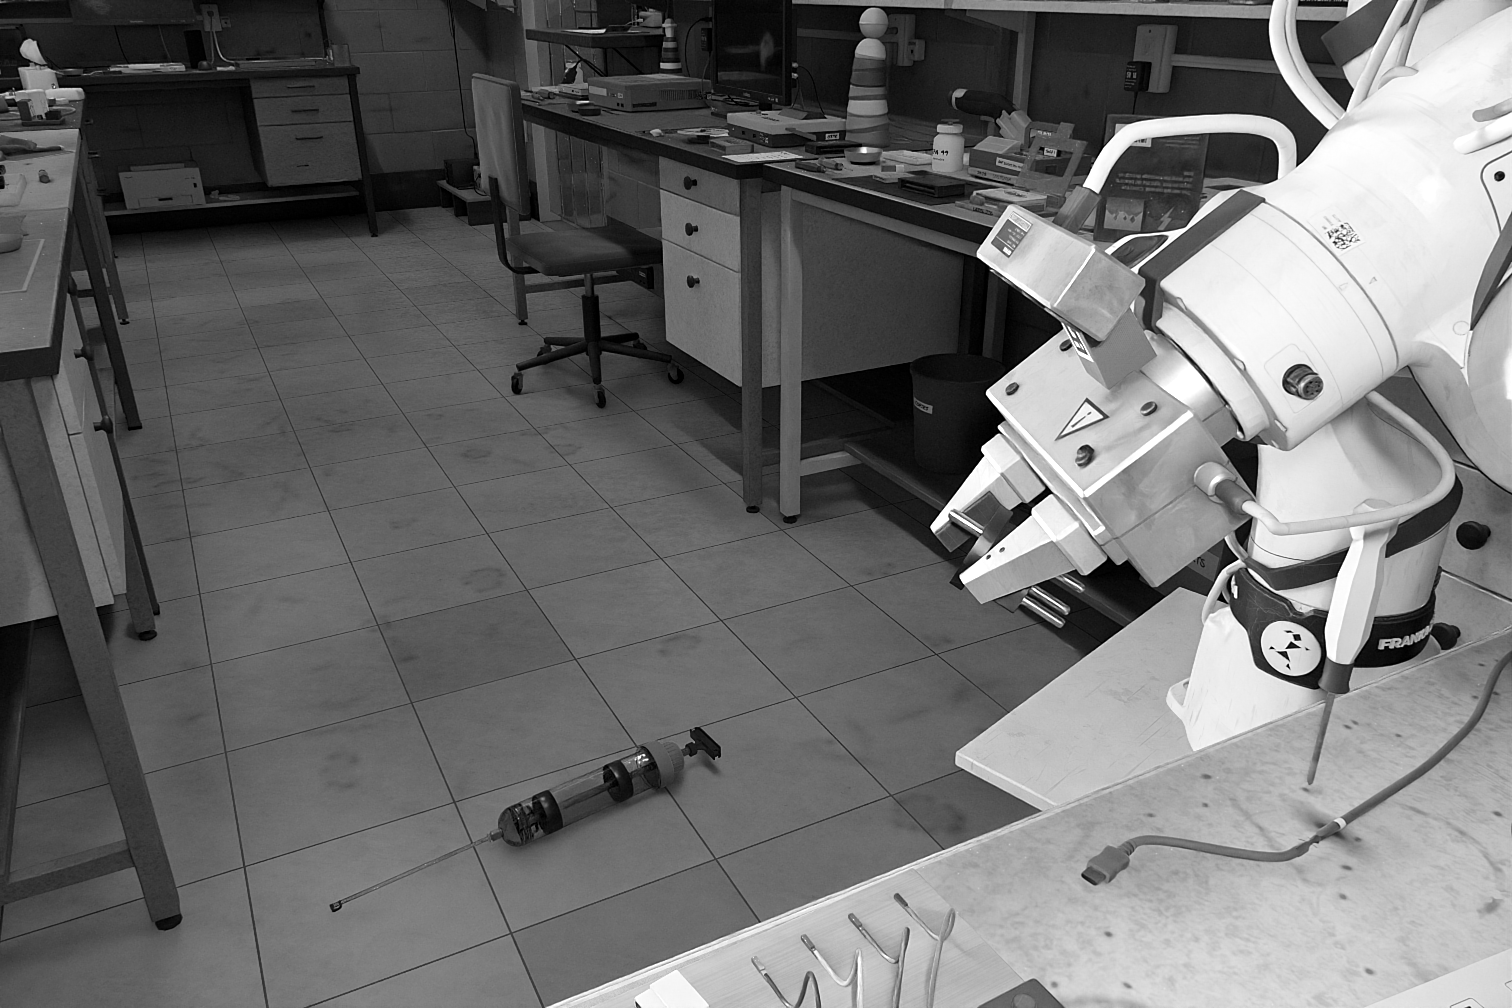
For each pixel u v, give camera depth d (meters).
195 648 2.157
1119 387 0.431
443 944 1.493
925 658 2.115
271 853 1.650
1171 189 1.553
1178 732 0.827
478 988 1.428
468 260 5.123
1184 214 1.557
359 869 1.620
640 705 1.982
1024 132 2.231
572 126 3.133
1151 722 0.838
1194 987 0.427
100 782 1.798
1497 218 0.388
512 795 1.765
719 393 3.468
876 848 1.654
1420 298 0.401
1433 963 0.437
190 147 5.682
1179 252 0.430
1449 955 0.441
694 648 2.150
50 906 1.557
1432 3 0.588
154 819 1.459
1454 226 0.391
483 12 6.056
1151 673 0.897
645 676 2.064
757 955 0.435
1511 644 0.645
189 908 1.553
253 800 1.757
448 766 1.831
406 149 6.153
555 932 1.511
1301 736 0.568
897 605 2.293
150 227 5.732
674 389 3.504
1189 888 0.473
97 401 1.977
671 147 2.581
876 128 2.510
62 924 1.528
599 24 4.628
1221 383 0.418
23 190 2.037
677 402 3.396
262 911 1.547
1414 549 0.681
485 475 2.903
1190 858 0.490
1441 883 0.475
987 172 2.105
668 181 2.705
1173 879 0.478
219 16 5.533
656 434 3.159
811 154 2.443
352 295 4.565
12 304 1.338
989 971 0.428
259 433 3.179
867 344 2.703
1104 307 0.385
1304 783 0.535
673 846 1.660
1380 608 0.696
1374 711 0.587
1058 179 2.025
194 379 3.612
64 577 1.291
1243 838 0.501
